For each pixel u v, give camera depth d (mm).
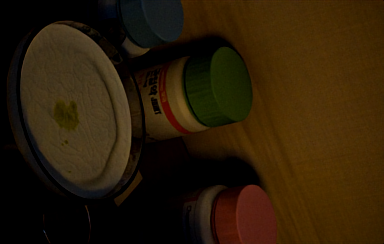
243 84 579
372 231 613
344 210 617
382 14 547
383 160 587
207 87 551
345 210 616
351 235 622
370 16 551
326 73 581
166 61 634
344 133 592
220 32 604
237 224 541
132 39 519
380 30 552
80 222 540
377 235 613
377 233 612
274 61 594
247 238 547
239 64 580
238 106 569
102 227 555
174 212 567
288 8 574
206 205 558
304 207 631
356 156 595
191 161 652
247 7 587
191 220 556
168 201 578
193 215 557
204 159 653
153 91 572
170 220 566
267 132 619
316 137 603
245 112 574
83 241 539
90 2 525
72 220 534
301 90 594
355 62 568
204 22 607
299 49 582
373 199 603
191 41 618
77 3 533
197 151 653
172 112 568
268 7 580
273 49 591
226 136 636
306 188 623
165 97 567
